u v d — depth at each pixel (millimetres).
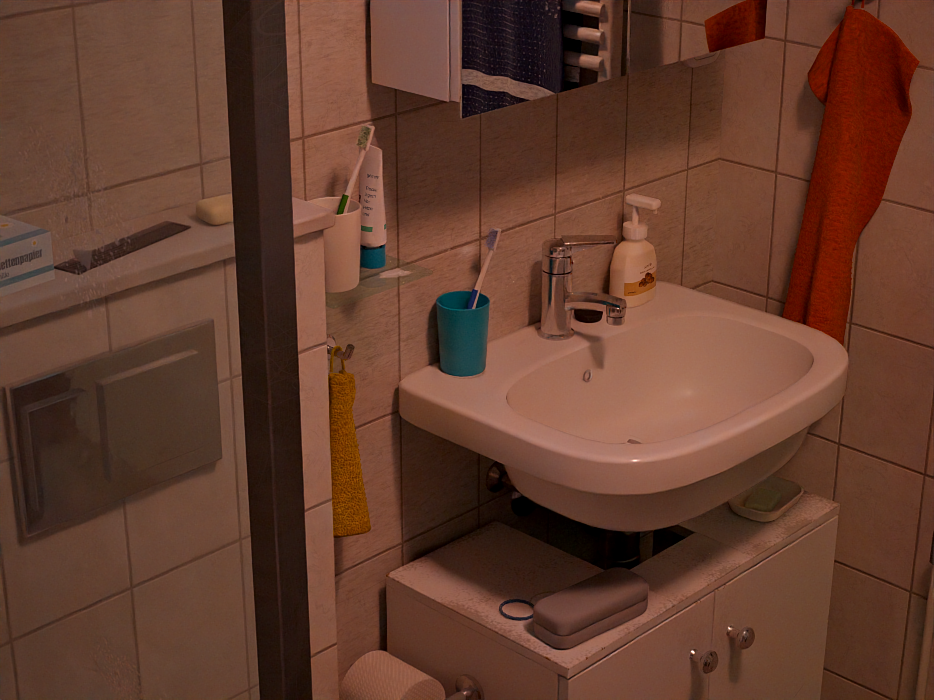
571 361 2343
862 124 2434
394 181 2153
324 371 1977
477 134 2239
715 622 2338
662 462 2042
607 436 2388
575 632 2142
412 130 2151
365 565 2313
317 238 1912
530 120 2307
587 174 2427
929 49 2344
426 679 2221
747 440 2122
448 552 2374
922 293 2461
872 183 2463
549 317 2363
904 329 2500
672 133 2545
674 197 2593
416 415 2219
